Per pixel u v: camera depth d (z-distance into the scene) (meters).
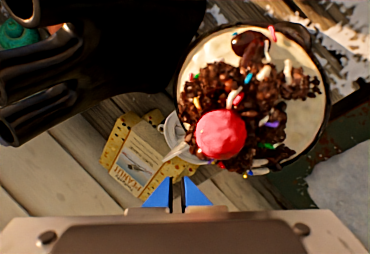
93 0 0.166
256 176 0.729
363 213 0.480
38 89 0.179
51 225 0.095
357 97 0.480
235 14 0.263
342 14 0.223
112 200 0.431
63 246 0.063
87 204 0.406
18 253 0.082
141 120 0.344
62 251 0.062
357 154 0.455
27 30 0.385
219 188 0.619
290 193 0.572
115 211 0.425
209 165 0.380
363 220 0.487
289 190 0.569
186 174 0.365
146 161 0.340
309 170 0.523
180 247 0.063
